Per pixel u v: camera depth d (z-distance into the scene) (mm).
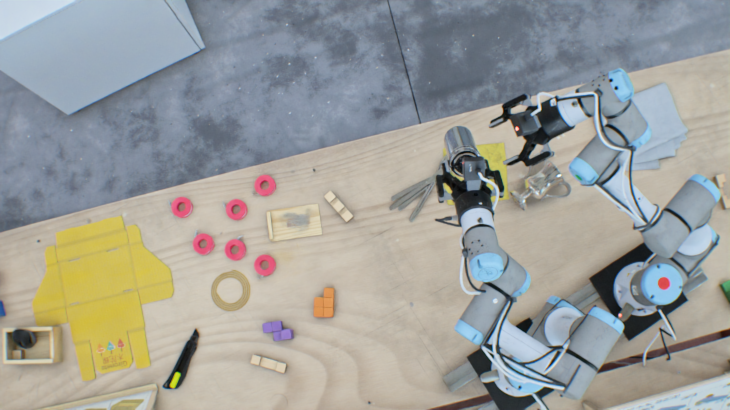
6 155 2986
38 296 2066
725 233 1981
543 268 1997
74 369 2030
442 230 2029
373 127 2909
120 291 2054
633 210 1513
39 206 2943
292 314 2019
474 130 2066
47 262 2079
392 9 2979
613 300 1928
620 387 1937
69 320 2050
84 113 2991
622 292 1905
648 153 2013
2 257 2092
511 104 1628
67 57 2581
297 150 2913
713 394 1718
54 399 2021
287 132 2927
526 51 2920
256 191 2076
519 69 2910
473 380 1964
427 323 1994
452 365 1973
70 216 2098
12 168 2975
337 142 2908
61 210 2935
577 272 1990
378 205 2050
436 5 2971
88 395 2017
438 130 2072
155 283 2052
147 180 2931
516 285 1578
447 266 2013
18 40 2345
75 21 2401
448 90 2914
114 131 2971
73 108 2948
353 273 2026
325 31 2981
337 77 2949
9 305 2069
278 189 2073
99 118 2984
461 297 1999
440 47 2943
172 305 2041
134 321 2039
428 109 2907
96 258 2072
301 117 2932
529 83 2899
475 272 1511
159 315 2039
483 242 1527
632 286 1825
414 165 2061
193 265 2055
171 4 2576
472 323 1556
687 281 1929
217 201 2078
